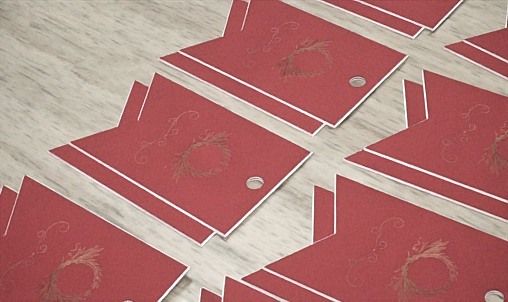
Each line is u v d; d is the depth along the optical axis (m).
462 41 0.485
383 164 0.438
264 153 0.447
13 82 0.498
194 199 0.433
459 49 0.482
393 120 0.456
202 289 0.402
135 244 0.416
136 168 0.448
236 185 0.436
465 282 0.391
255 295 0.397
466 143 0.440
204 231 0.422
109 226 0.423
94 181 0.448
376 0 0.510
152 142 0.458
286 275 0.402
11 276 0.414
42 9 0.535
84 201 0.441
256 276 0.404
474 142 0.440
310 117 0.461
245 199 0.430
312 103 0.465
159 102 0.475
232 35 0.502
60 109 0.482
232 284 0.401
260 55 0.490
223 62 0.489
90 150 0.458
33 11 0.535
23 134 0.473
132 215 0.433
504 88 0.464
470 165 0.431
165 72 0.492
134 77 0.492
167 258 0.409
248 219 0.426
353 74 0.475
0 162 0.462
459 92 0.461
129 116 0.472
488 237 0.405
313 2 0.518
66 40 0.516
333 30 0.498
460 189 0.424
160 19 0.520
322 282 0.398
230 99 0.475
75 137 0.468
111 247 0.416
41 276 0.412
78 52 0.509
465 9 0.503
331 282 0.397
